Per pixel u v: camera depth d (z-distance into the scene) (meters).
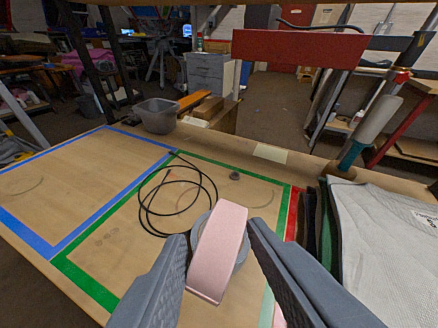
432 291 0.186
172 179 0.453
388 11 1.442
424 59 1.509
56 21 3.795
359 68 1.391
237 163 0.516
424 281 0.193
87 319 0.753
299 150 1.893
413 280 0.194
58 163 0.489
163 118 0.587
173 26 3.075
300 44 0.567
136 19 3.022
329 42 0.534
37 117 2.335
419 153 1.497
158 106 0.682
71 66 2.173
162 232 0.331
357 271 0.204
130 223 0.348
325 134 2.215
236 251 0.094
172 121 0.643
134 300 0.060
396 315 0.171
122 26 5.214
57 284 0.263
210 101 1.022
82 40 0.518
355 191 0.304
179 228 0.343
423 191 0.448
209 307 0.247
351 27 0.618
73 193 0.404
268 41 0.601
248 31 0.609
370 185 0.323
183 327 0.229
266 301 0.254
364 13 1.505
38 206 0.373
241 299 0.255
